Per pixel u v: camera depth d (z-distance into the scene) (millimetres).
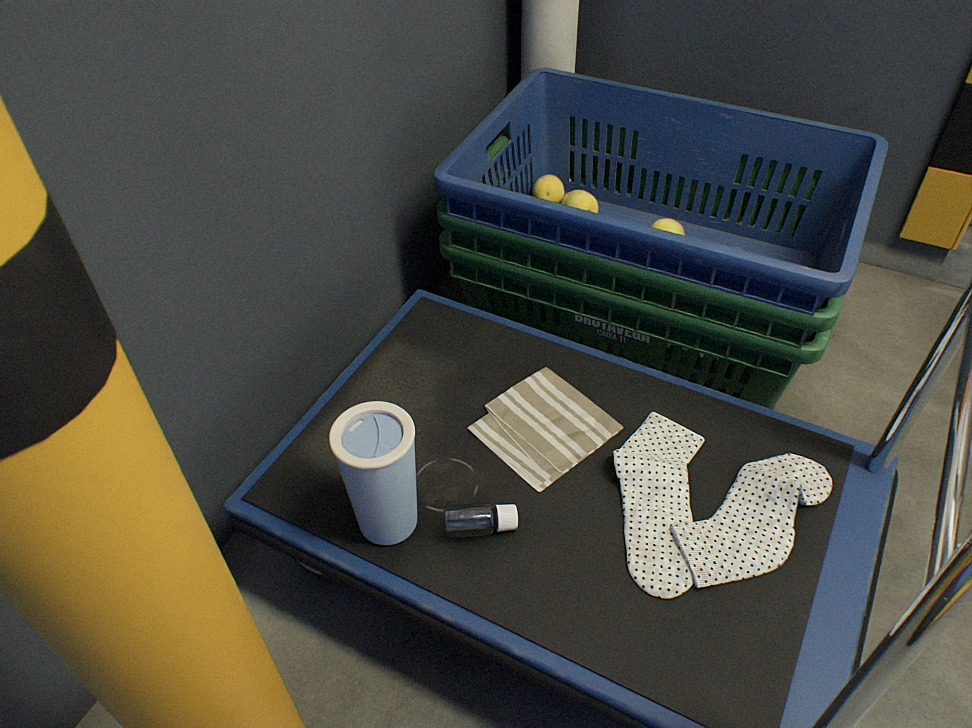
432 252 1457
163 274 859
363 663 1004
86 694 956
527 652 843
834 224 1314
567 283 1186
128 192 783
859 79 1334
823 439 1033
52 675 893
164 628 458
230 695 548
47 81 669
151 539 418
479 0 1324
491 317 1215
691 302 1131
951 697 962
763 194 1352
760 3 1325
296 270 1083
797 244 1374
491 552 925
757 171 1342
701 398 1087
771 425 1051
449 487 990
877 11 1256
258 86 905
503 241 1188
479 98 1439
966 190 1364
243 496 986
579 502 971
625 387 1104
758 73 1401
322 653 1015
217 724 554
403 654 1012
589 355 1149
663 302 1140
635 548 917
